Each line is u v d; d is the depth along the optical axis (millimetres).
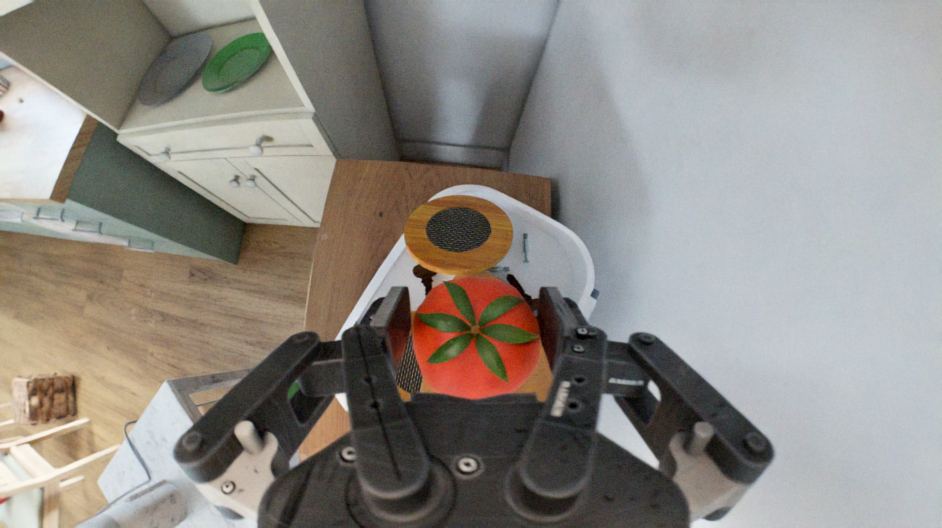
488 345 119
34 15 200
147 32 450
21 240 1054
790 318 112
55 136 373
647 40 251
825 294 92
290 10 334
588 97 429
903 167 55
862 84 66
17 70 406
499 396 73
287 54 371
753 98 134
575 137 489
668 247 238
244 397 62
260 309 1207
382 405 60
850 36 65
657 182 257
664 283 240
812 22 81
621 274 319
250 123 507
